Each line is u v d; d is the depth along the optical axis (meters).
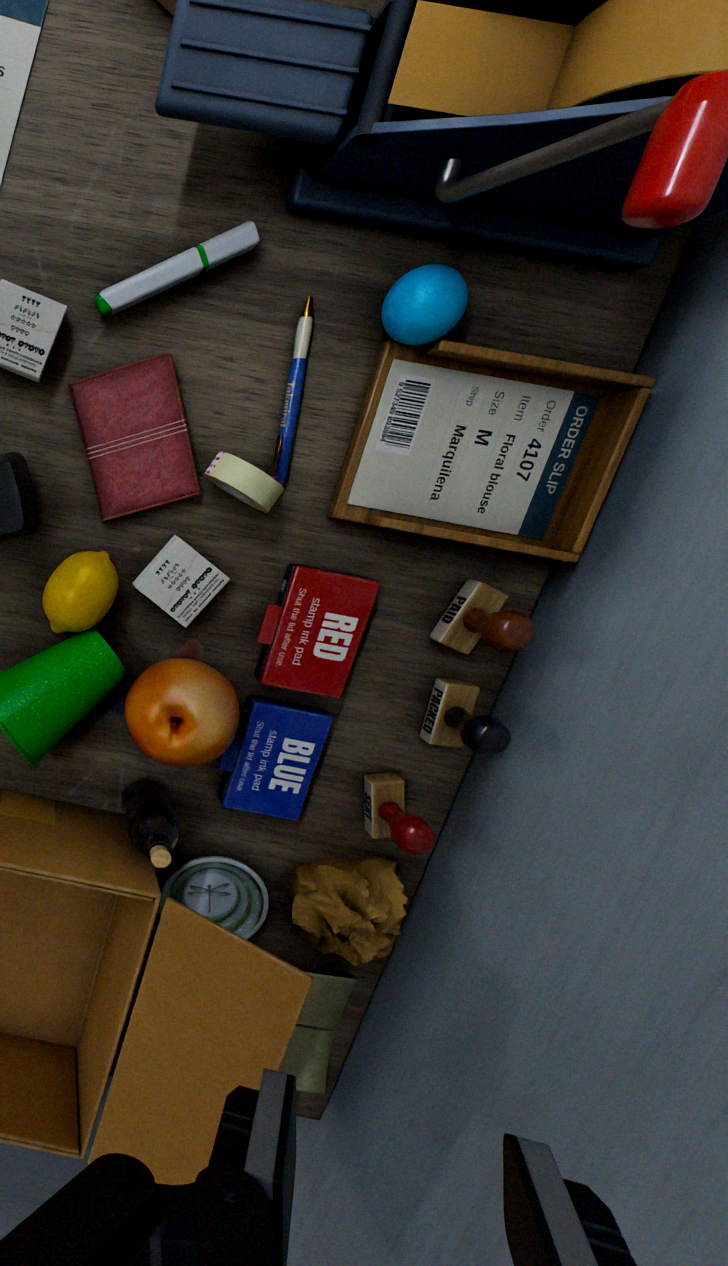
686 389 0.457
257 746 0.551
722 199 0.379
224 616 0.546
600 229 0.437
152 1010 0.503
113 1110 0.535
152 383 0.492
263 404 0.502
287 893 0.607
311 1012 0.637
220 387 0.501
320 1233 0.667
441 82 0.364
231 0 0.381
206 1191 0.117
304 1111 0.669
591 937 0.445
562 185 0.395
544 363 0.450
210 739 0.488
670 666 0.429
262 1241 0.107
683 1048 0.377
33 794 0.601
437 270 0.433
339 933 0.556
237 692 0.561
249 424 0.506
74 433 0.518
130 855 0.532
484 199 0.427
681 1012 0.382
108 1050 0.538
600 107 0.328
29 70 0.457
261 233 0.473
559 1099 0.444
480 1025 0.522
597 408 0.475
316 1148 0.703
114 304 0.474
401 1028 0.610
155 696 0.498
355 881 0.561
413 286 0.437
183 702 0.488
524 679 0.548
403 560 0.523
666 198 0.272
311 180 0.445
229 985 0.463
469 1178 0.503
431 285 0.432
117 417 0.500
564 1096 0.441
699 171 0.266
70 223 0.481
